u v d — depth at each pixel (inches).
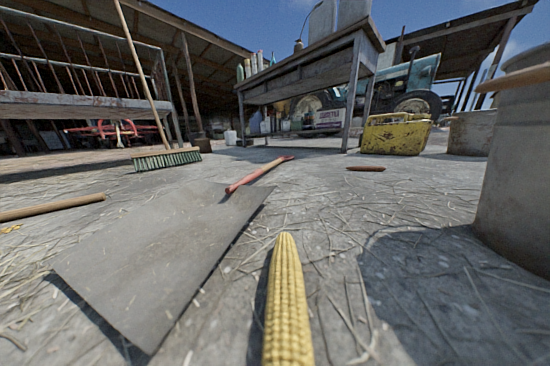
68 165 60.75
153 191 23.56
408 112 91.49
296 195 18.72
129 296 7.19
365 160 35.56
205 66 278.56
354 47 37.96
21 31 173.27
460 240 9.97
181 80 327.53
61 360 5.52
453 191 17.03
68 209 18.89
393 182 20.88
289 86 58.62
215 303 7.09
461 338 5.36
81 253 9.68
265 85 65.75
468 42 164.02
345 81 56.60
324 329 6.00
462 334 5.54
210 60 258.34
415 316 6.19
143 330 5.72
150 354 4.79
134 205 18.84
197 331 6.18
